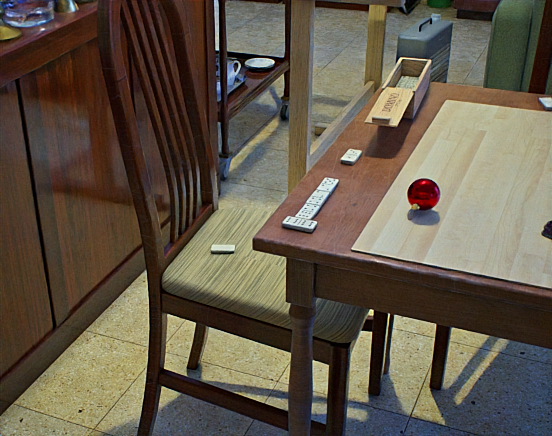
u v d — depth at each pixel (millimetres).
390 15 4915
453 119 1612
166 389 2121
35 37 1905
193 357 2162
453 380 2112
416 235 1241
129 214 2465
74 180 2165
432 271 1162
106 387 2136
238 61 3303
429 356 2197
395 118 1498
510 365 2155
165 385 1838
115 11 1495
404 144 1528
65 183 2130
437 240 1227
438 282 1160
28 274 2062
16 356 2084
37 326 2143
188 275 1681
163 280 1695
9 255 1977
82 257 2275
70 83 2063
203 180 1881
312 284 1303
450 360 2180
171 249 1735
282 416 1699
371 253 1203
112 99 1523
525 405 2024
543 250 1193
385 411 2024
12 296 2020
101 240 2349
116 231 2415
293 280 1314
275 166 3216
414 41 3376
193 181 1796
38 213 2042
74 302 2283
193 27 2600
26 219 2009
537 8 2785
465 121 1601
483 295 1140
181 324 2358
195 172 1784
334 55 4326
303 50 2434
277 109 3716
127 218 2459
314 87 3936
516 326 1197
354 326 1531
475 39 4471
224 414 2034
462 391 2075
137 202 1616
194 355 2157
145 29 1622
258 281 1646
